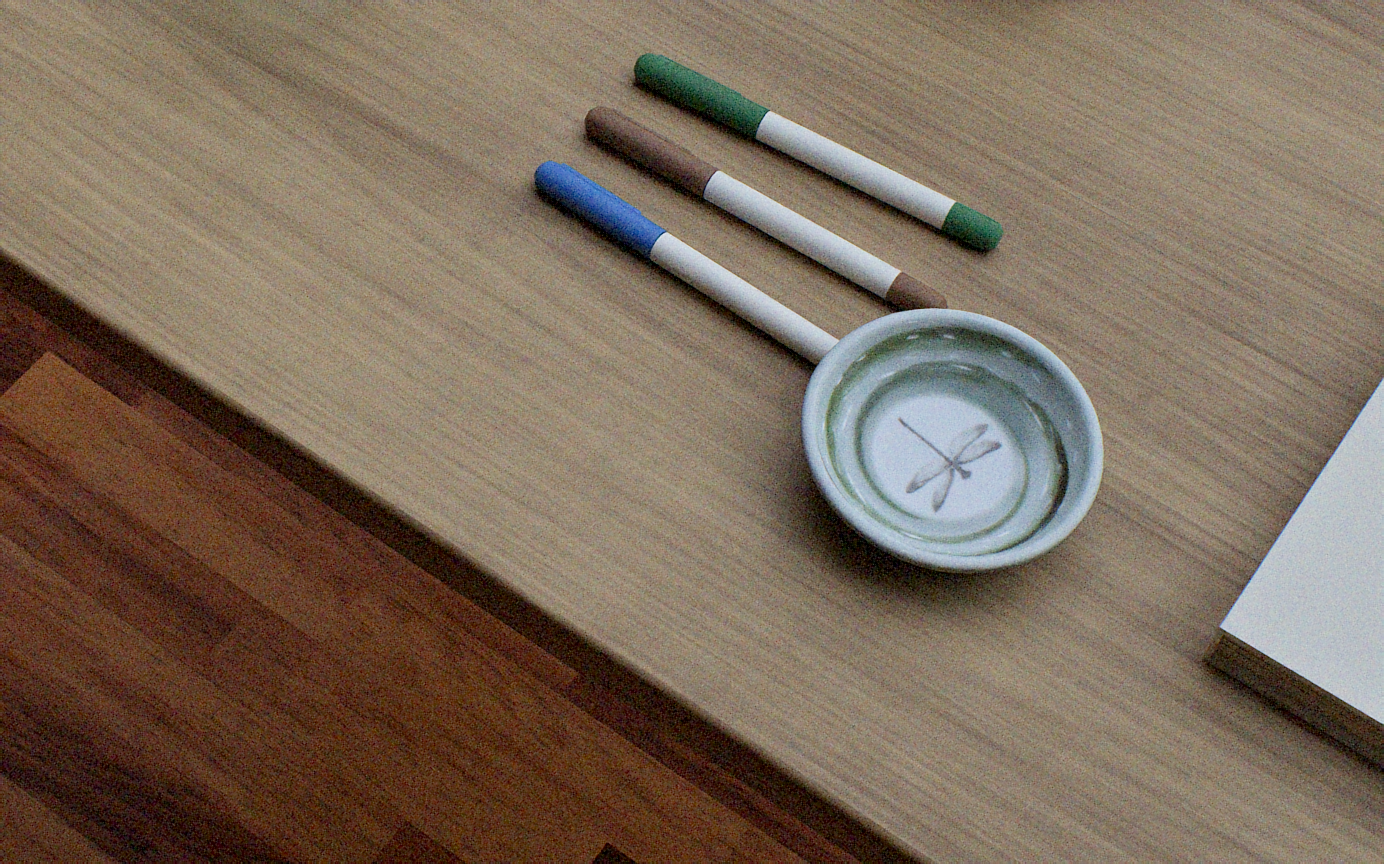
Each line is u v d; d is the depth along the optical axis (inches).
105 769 62.82
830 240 34.48
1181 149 35.93
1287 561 31.22
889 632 31.55
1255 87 36.58
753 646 31.43
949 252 34.89
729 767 31.30
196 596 65.59
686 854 61.60
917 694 31.07
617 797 62.44
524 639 64.90
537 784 62.63
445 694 64.01
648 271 34.69
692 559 32.13
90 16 37.29
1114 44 37.04
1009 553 31.19
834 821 30.50
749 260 34.80
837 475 32.15
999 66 36.80
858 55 36.91
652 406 33.44
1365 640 30.61
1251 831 30.07
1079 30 37.19
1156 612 31.73
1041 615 31.69
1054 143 35.99
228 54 36.89
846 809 30.23
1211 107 36.37
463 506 32.56
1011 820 30.14
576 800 62.39
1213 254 34.89
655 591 31.87
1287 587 31.01
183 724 63.52
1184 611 31.74
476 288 34.52
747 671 31.24
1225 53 36.95
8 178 35.57
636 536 32.32
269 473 67.71
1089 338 34.08
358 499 32.85
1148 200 35.41
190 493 67.35
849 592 31.87
